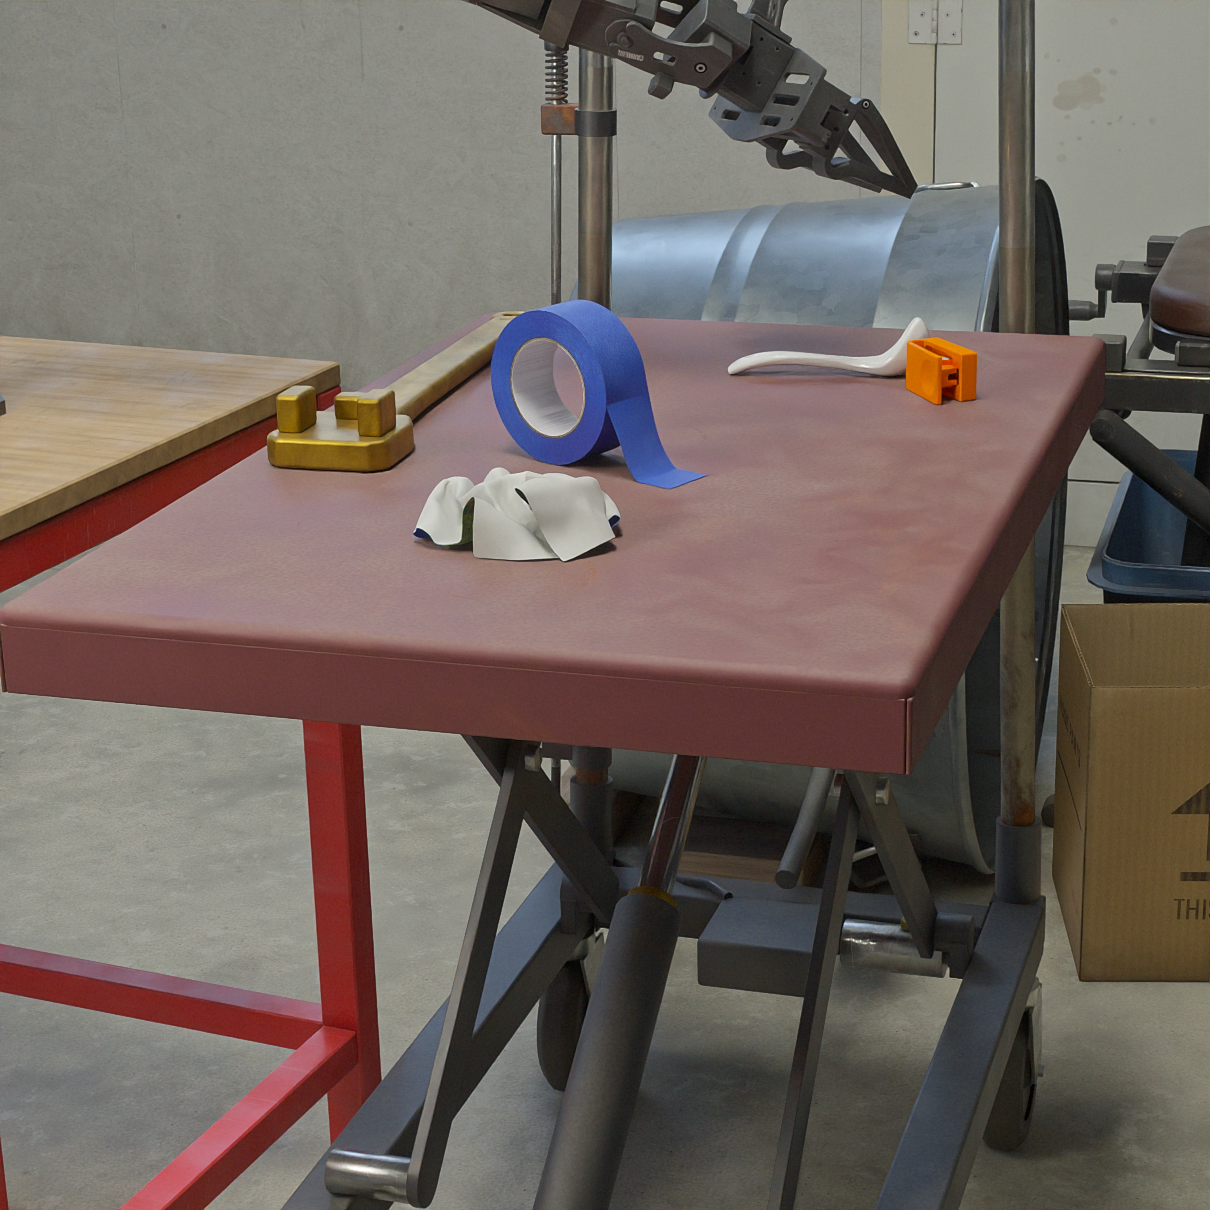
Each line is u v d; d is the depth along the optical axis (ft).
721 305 7.309
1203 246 8.537
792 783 7.444
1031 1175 6.256
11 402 5.404
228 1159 5.617
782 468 4.709
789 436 4.927
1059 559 8.837
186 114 13.538
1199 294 7.838
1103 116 10.523
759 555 4.206
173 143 13.613
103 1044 7.013
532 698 3.816
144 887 7.987
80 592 4.107
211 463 5.252
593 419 4.674
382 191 13.343
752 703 3.712
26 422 5.236
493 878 5.280
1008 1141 6.232
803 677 3.680
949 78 10.662
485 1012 5.820
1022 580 6.063
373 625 3.915
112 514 4.941
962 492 4.530
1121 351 7.692
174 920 7.754
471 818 8.441
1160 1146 6.370
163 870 8.106
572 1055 6.512
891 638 3.799
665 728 3.766
